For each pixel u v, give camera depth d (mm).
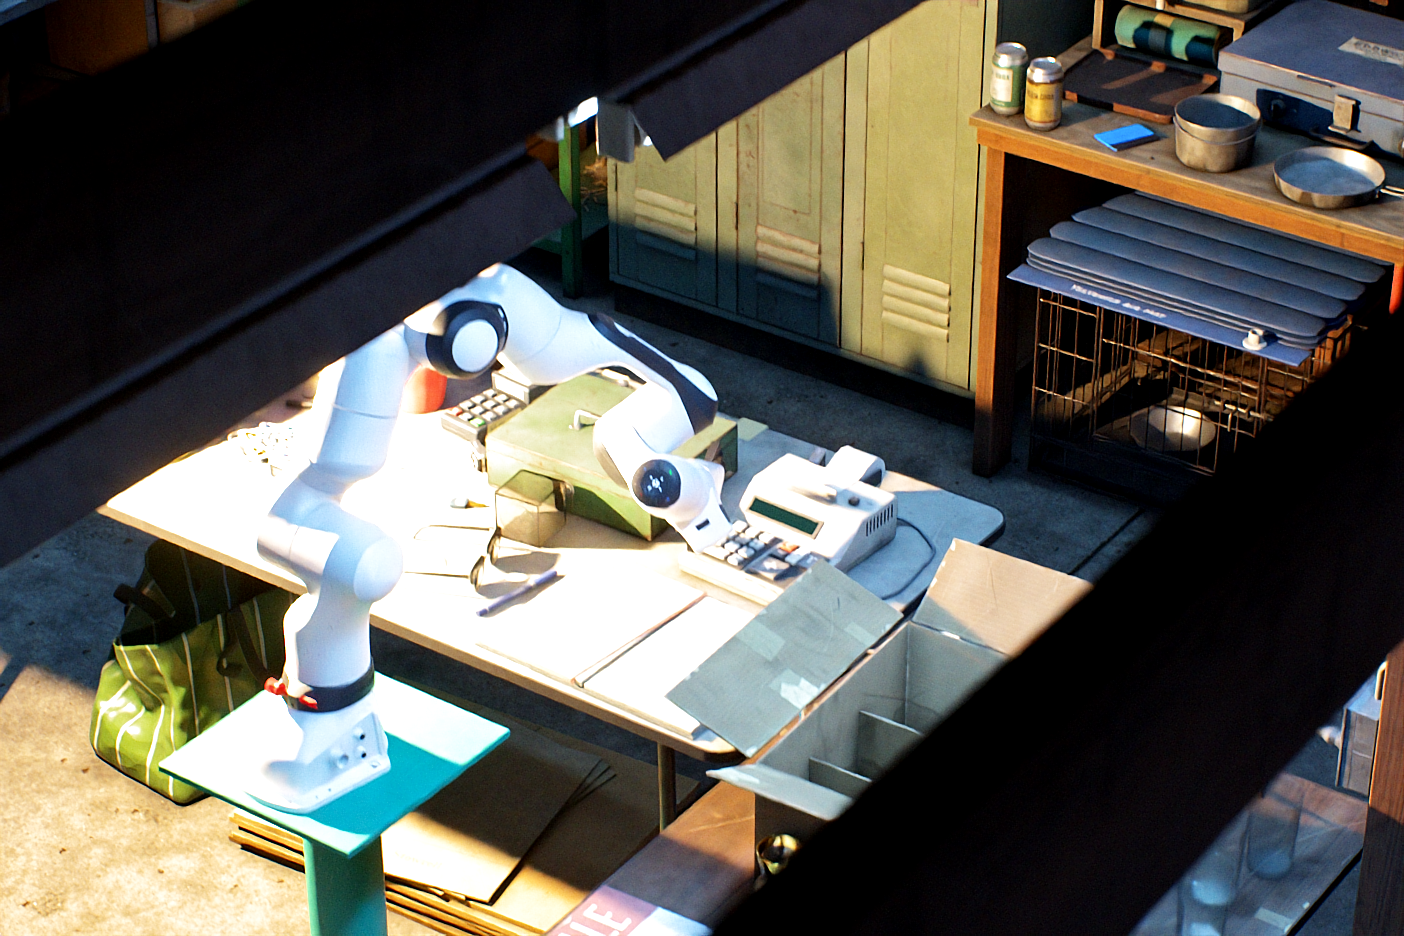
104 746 5639
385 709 4590
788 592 4354
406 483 5067
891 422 6678
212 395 2557
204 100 1598
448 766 4476
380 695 4619
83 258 1561
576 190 7001
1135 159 5903
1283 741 1319
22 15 7224
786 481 4923
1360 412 1305
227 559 4898
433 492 5044
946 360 6587
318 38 1656
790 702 4204
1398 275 5925
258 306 2628
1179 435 6605
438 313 4258
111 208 1566
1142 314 6042
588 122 7633
